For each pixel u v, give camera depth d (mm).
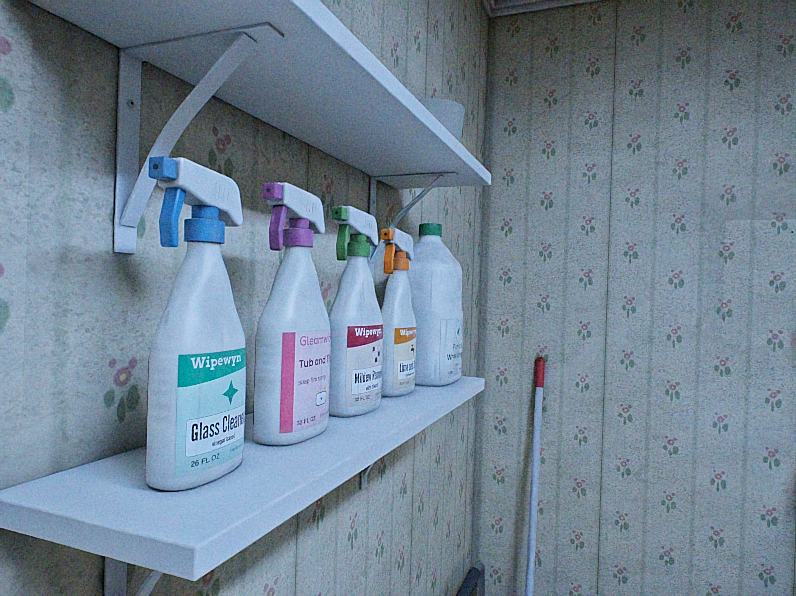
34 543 452
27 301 440
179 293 442
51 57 452
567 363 1792
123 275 525
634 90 1724
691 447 1659
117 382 523
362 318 711
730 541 1620
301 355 569
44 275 453
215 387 448
